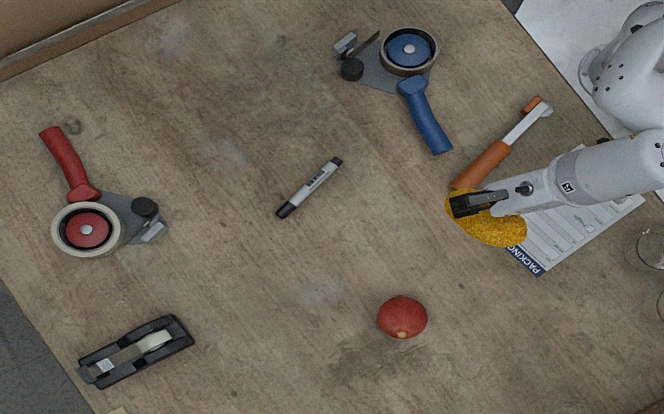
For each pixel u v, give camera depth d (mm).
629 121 1173
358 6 1735
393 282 1660
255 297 1656
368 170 1690
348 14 1732
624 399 1630
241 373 1637
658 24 1171
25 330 2535
